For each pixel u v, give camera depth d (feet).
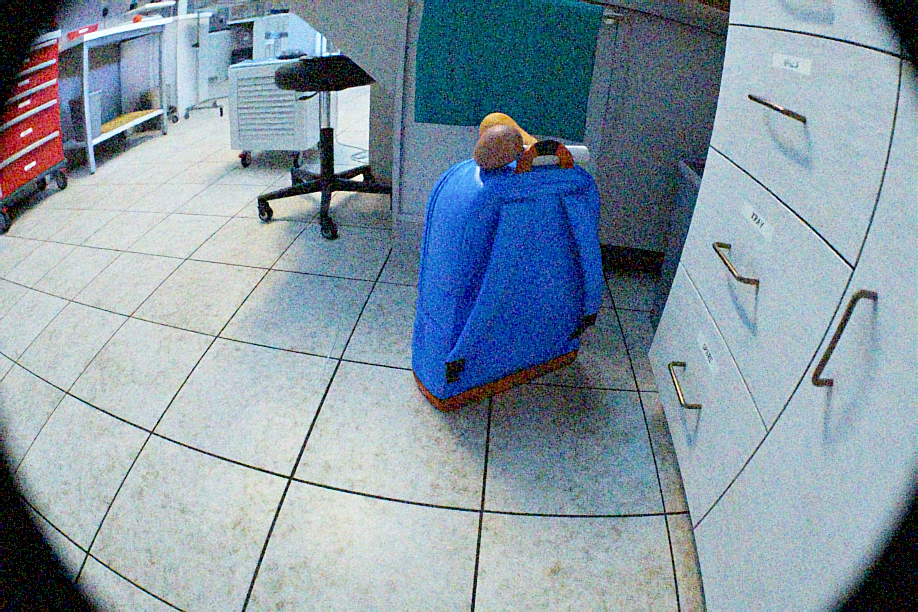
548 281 2.646
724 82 1.870
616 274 4.376
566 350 3.075
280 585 1.627
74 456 1.845
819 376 1.007
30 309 2.897
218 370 2.796
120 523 1.612
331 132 4.700
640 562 1.871
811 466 1.026
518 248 2.244
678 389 2.033
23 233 4.227
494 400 2.863
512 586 1.780
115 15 6.766
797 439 1.145
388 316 3.523
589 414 2.797
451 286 2.326
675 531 2.019
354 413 2.660
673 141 3.593
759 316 1.546
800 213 1.294
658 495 2.243
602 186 3.884
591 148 3.758
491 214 2.197
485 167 2.157
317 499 2.102
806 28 1.094
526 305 2.643
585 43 2.949
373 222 4.923
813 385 1.123
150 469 1.991
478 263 2.305
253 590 1.564
